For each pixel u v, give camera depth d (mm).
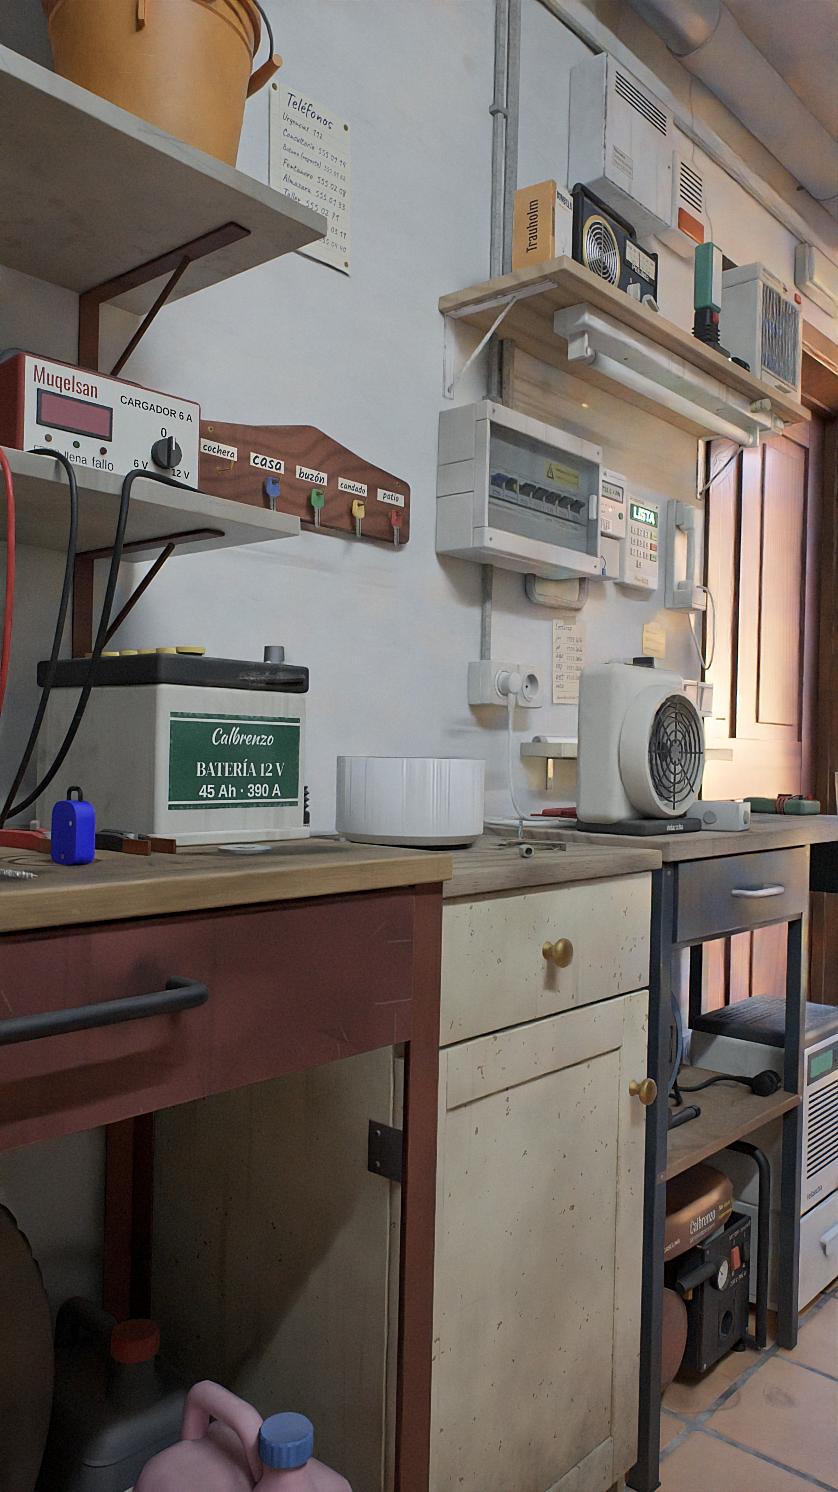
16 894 643
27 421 954
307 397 1476
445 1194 1083
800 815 2097
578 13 1946
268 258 1114
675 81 2214
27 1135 660
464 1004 1092
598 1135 1297
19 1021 612
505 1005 1144
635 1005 1347
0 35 1141
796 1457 1505
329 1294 1092
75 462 987
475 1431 1128
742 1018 1951
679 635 2275
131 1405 1053
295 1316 1125
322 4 1482
